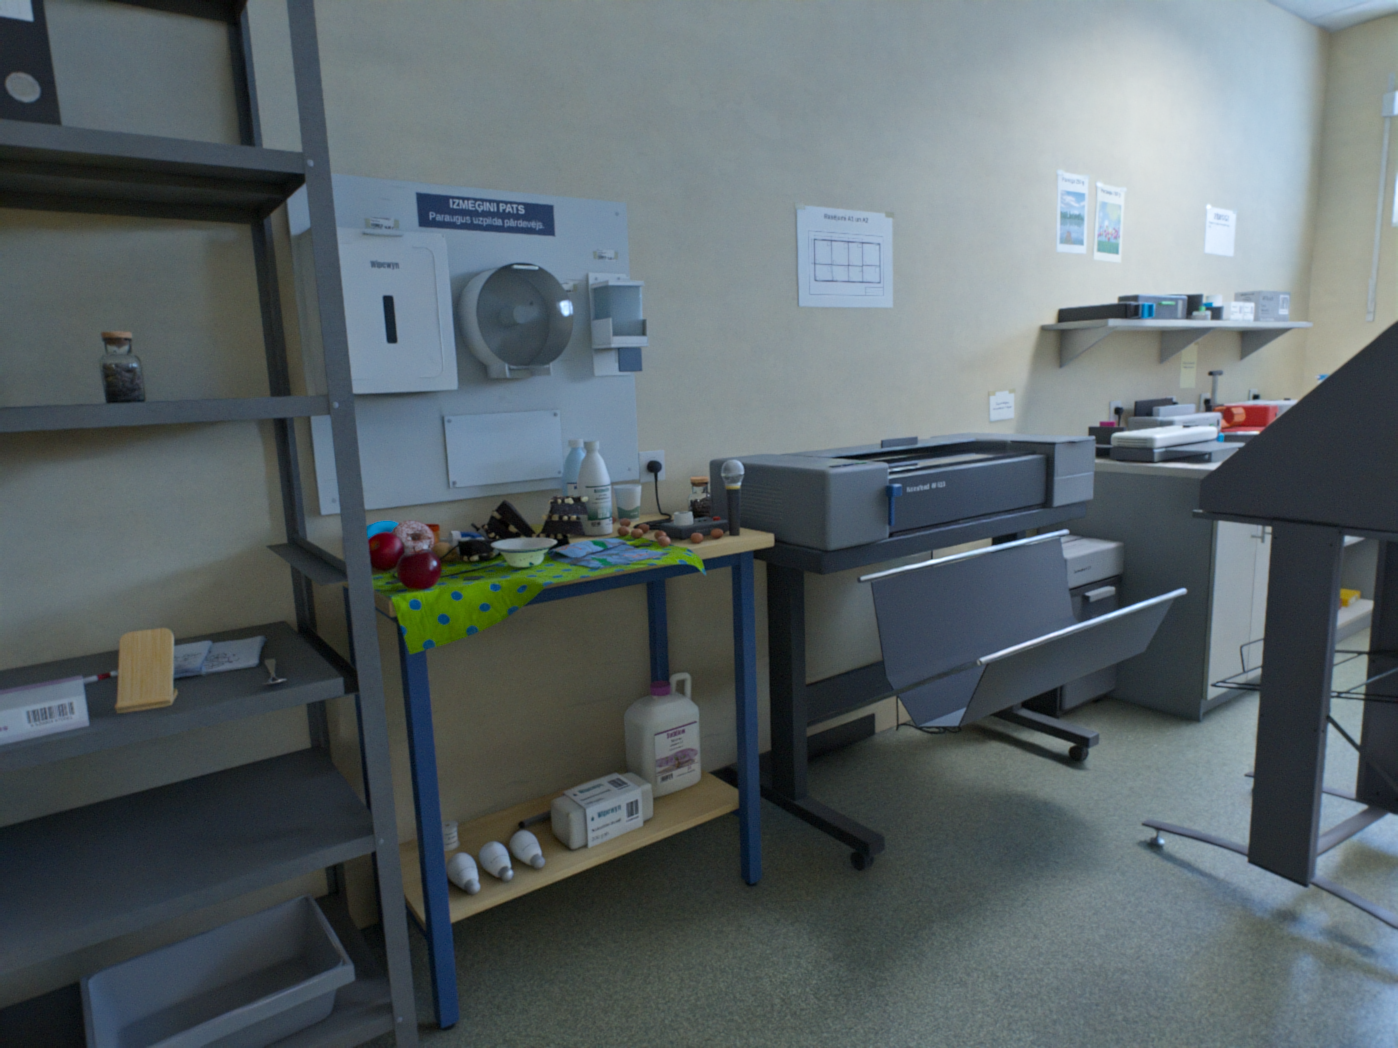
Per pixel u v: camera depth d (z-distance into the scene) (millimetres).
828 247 2701
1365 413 1786
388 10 1884
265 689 1455
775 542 2254
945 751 2921
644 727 2170
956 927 2000
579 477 2084
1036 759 2837
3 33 1167
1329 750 2823
